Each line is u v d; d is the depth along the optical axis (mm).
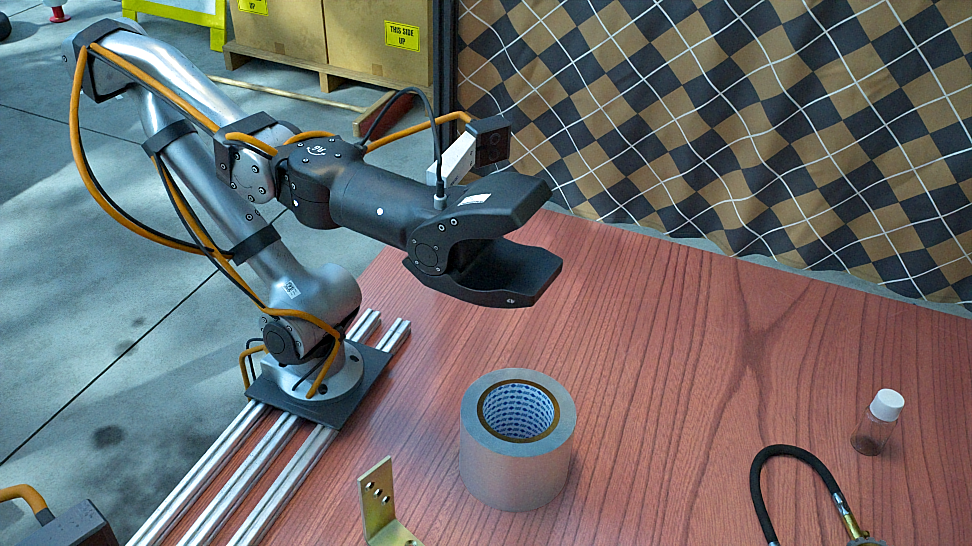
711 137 1124
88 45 759
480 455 796
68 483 1706
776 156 1095
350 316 932
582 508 842
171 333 2086
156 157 817
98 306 2160
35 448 1776
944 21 929
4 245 2361
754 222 1166
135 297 2195
